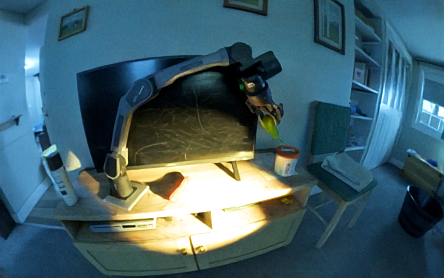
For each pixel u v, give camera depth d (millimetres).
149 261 568
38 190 861
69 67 413
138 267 571
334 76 925
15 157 528
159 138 557
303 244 932
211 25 586
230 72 523
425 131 1376
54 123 483
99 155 500
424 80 1169
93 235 455
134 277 629
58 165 332
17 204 478
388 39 968
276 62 378
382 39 895
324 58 837
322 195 1319
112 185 469
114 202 450
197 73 494
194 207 501
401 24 704
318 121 880
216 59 356
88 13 322
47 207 819
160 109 512
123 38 478
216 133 616
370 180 774
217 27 599
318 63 842
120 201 460
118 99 444
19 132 581
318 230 1033
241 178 671
